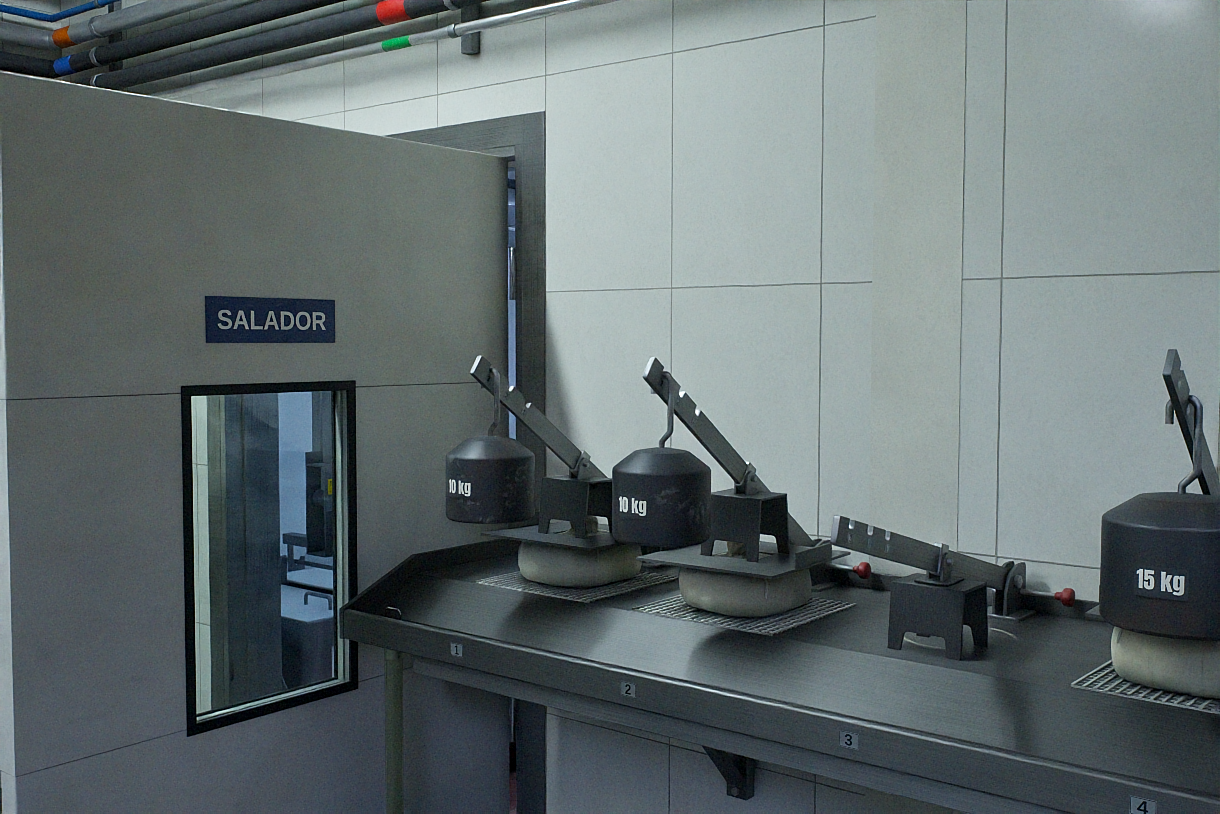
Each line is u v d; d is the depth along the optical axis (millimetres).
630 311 2152
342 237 2006
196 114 1788
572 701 1592
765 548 1772
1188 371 1583
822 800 1949
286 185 1916
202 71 2937
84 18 3268
